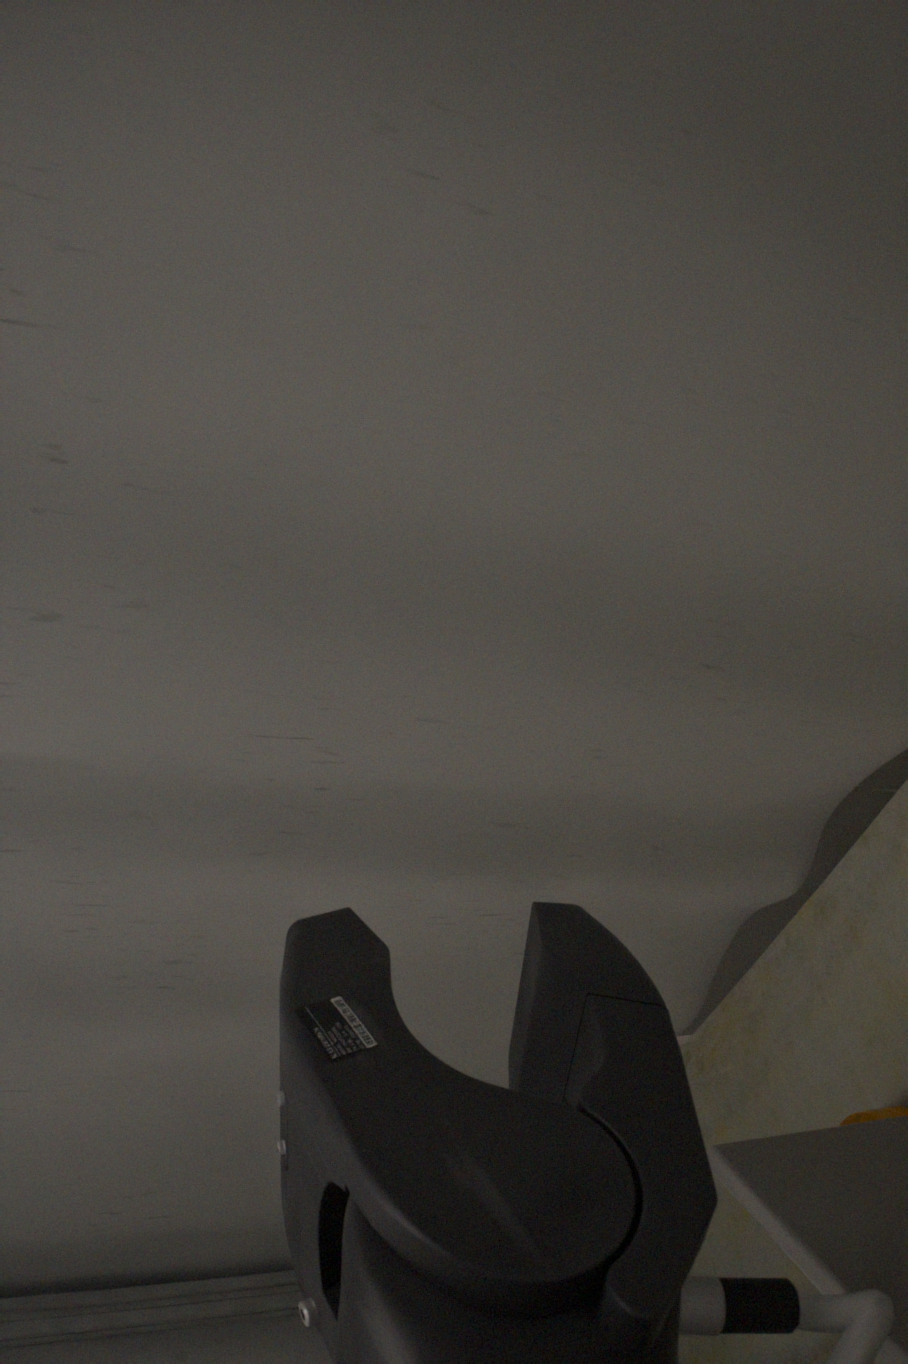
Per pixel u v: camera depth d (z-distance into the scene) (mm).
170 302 339
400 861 562
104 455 380
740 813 643
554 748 545
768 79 342
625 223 352
